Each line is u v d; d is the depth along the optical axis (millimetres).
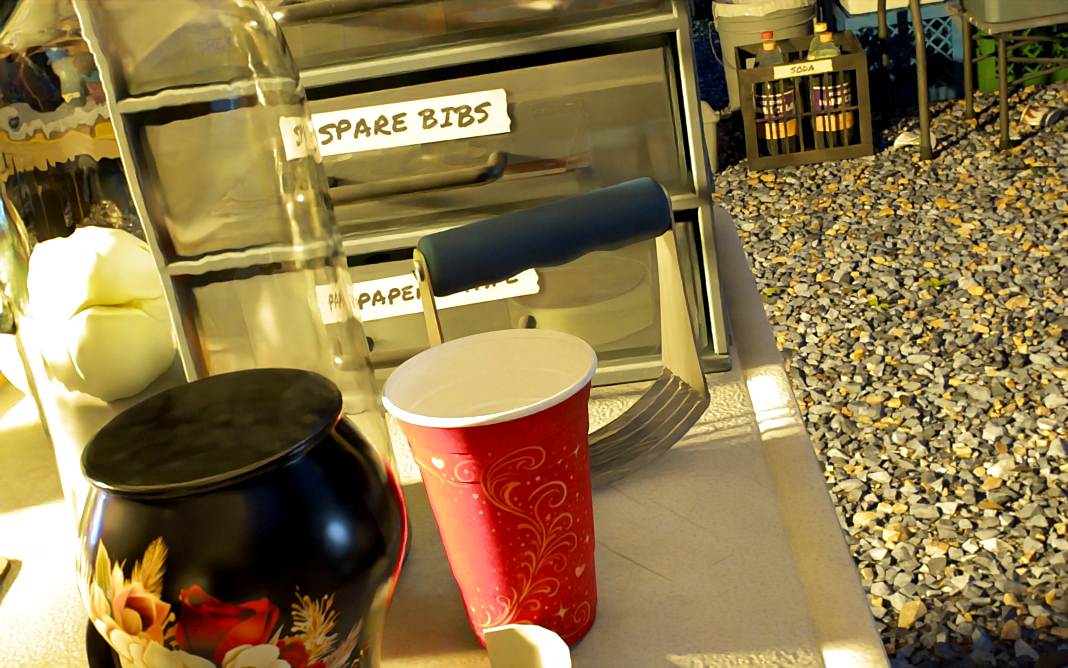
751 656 479
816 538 543
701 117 652
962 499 1912
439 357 512
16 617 594
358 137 671
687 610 512
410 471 660
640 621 511
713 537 557
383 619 391
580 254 582
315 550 355
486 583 484
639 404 651
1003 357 2303
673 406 634
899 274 2748
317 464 364
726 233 910
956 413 2160
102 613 362
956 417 2137
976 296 2569
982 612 1659
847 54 3424
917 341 2435
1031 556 1754
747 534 555
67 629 577
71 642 567
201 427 377
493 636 490
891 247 2896
